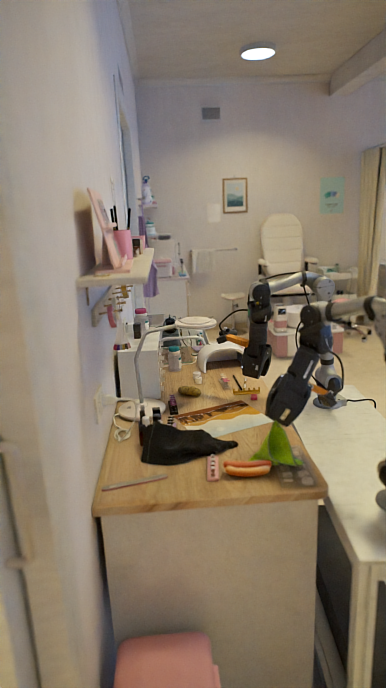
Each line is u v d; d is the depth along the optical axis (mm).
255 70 4964
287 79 5227
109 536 1162
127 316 2466
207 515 1165
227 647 1283
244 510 1169
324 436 1501
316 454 1393
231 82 5204
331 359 1681
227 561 1207
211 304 5892
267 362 1698
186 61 4576
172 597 1226
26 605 809
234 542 1192
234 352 2195
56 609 803
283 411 1201
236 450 1368
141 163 5386
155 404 1669
